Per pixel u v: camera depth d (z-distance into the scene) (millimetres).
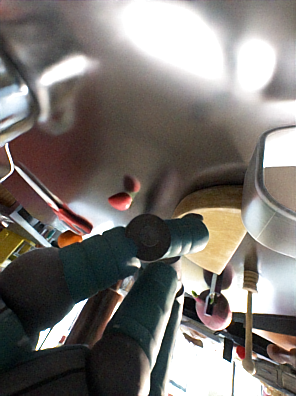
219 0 73
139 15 86
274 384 2251
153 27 87
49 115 162
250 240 190
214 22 78
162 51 92
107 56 104
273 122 97
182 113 112
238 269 257
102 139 159
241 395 7440
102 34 97
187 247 55
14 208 1097
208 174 142
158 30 87
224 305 339
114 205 199
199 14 78
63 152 200
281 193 129
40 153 222
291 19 70
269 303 314
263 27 74
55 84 134
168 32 86
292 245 51
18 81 135
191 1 76
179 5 78
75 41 106
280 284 241
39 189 310
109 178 204
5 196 1117
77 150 186
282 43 75
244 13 73
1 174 195
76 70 119
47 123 172
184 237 54
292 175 116
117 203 197
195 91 100
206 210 138
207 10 76
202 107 105
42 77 134
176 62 93
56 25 104
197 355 7618
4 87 129
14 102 136
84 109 141
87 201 281
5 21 114
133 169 175
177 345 7836
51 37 110
